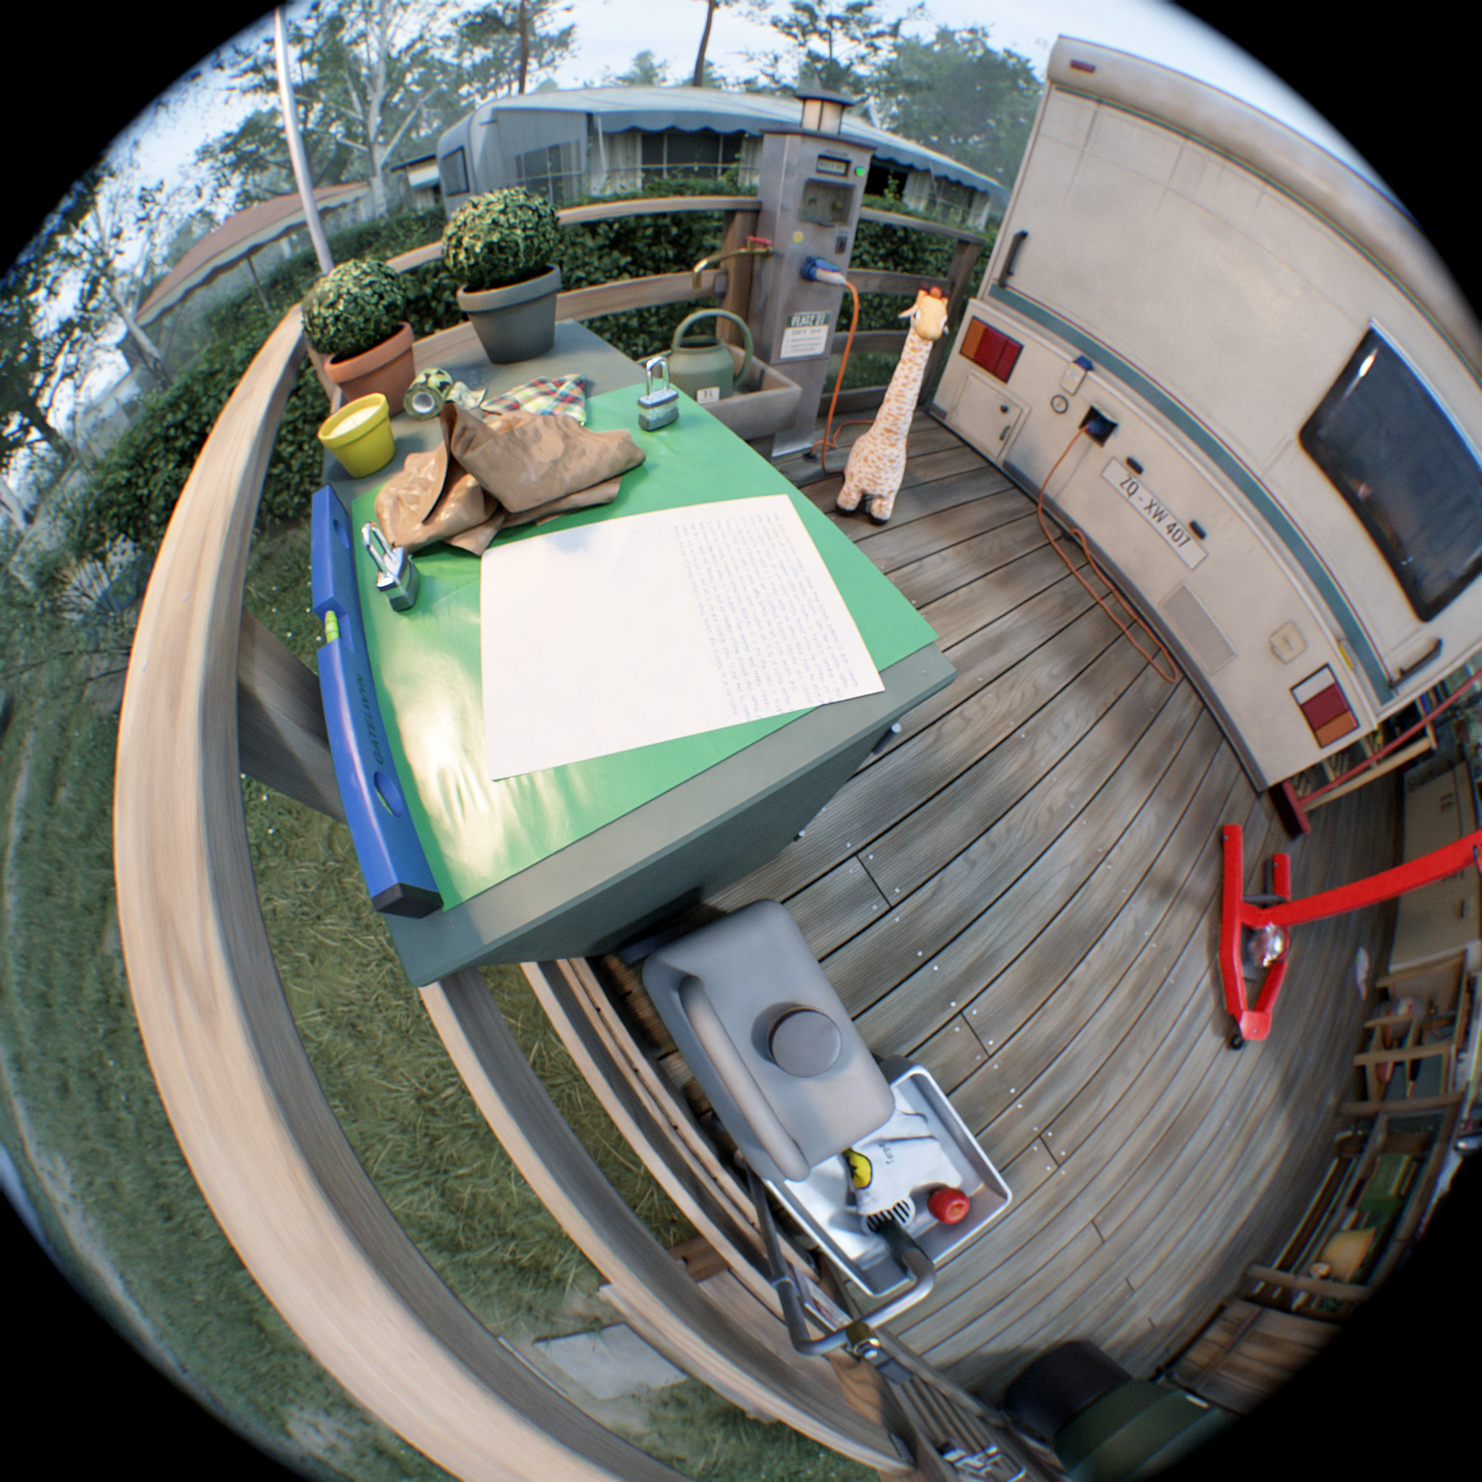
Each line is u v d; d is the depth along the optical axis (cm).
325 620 29.2
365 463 41.1
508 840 28.3
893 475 127.7
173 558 17.5
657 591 36.5
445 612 34.9
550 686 32.6
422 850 27.3
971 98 943.1
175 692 13.8
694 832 29.6
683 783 30.7
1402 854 101.1
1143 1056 82.6
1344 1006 76.3
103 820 117.0
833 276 91.2
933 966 94.2
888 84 667.0
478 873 27.3
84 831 108.0
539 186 220.9
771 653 34.8
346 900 132.4
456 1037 29.2
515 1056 34.7
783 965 49.9
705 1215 43.4
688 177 210.4
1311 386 44.3
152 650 14.6
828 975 92.9
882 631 36.5
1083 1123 76.3
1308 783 114.0
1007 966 95.2
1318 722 85.0
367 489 41.9
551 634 34.4
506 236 34.8
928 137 1246.2
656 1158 46.6
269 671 22.6
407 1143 99.4
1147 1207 60.5
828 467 158.3
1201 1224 50.9
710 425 46.8
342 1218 7.2
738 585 37.2
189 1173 56.9
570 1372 62.6
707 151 191.9
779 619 36.1
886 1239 54.1
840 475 157.2
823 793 57.4
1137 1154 69.8
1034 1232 63.5
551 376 51.9
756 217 84.7
